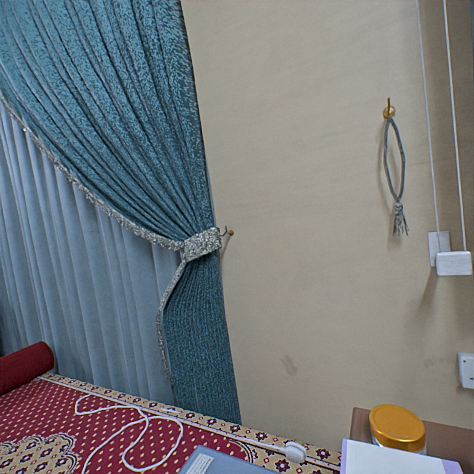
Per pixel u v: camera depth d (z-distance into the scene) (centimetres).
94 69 98.1
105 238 123.8
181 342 104.6
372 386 84.0
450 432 38.7
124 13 83.2
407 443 34.5
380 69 72.4
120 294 125.0
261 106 89.2
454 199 68.5
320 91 80.1
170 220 96.4
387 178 71.1
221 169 99.4
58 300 151.5
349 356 86.1
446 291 71.8
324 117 80.5
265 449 78.2
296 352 94.7
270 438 81.9
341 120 78.4
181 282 98.3
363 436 40.1
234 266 102.2
